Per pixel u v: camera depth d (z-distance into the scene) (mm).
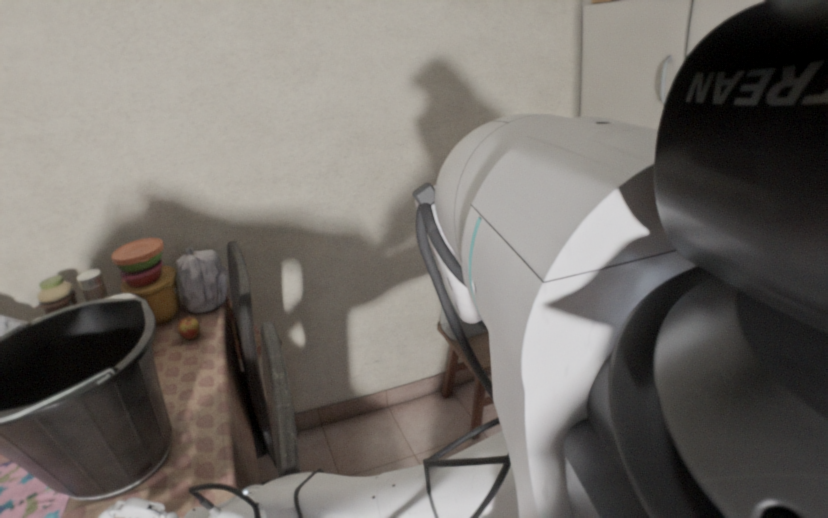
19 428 467
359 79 1280
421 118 1409
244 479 743
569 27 1476
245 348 971
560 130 134
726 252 58
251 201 1300
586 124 131
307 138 1293
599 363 113
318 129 1295
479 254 139
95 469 550
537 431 119
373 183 1436
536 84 1522
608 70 1408
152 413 633
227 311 1270
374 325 1660
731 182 52
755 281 56
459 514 362
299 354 1581
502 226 126
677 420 54
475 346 1577
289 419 574
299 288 1479
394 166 1441
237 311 1055
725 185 53
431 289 1698
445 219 201
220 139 1190
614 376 69
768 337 53
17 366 612
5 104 917
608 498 94
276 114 1227
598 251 97
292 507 387
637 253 99
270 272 1415
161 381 900
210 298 1177
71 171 1037
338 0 1154
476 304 155
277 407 598
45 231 1062
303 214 1384
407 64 1317
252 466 907
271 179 1299
